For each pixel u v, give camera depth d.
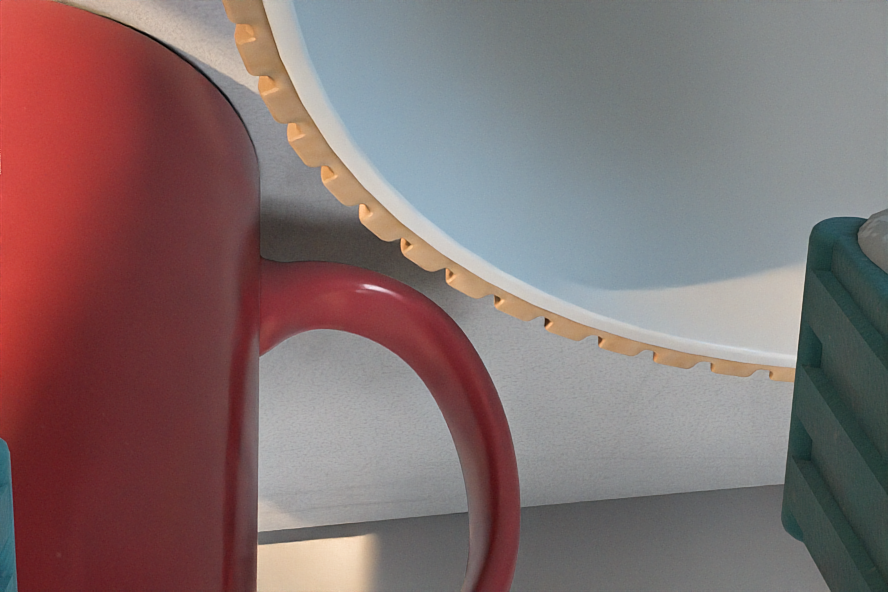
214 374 0.266
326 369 0.357
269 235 0.326
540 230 0.155
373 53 0.143
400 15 0.149
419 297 0.311
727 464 0.389
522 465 0.387
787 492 0.111
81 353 0.249
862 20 0.179
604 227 0.160
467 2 0.159
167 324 0.261
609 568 0.404
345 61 0.138
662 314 0.159
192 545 0.248
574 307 0.155
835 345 0.101
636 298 0.158
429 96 0.150
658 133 0.168
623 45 0.171
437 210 0.146
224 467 0.261
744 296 0.163
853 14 0.179
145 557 0.240
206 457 0.257
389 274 0.335
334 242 0.328
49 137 0.265
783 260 0.166
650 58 0.171
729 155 0.170
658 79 0.171
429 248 0.148
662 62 0.172
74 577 0.231
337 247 0.329
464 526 0.414
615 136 0.165
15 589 0.112
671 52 0.173
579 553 0.407
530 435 0.378
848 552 0.100
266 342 0.305
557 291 0.154
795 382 0.109
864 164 0.171
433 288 0.339
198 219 0.277
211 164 0.285
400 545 0.413
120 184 0.267
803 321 0.107
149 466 0.247
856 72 0.176
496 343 0.353
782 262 0.166
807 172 0.170
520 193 0.155
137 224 0.266
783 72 0.175
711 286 0.162
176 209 0.273
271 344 0.307
